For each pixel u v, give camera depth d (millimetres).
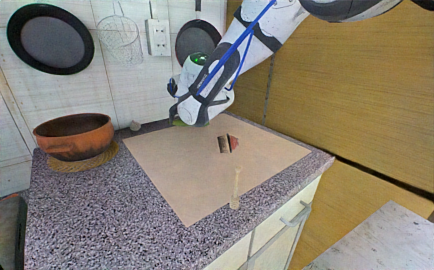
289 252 804
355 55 533
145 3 644
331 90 606
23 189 623
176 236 344
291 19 310
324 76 611
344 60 556
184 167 533
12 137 558
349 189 647
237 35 349
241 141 684
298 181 495
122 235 342
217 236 347
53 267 288
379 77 505
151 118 821
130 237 339
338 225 714
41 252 308
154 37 670
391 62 479
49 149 432
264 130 777
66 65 556
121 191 441
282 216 525
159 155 584
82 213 381
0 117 526
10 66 502
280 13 300
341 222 701
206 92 423
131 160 556
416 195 512
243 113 947
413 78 457
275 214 481
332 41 566
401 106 487
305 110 693
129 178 484
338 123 617
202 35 812
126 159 560
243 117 954
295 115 730
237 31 347
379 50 491
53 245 320
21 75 522
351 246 382
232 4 813
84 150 479
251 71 835
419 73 447
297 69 673
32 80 540
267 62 760
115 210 391
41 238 330
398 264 351
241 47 352
